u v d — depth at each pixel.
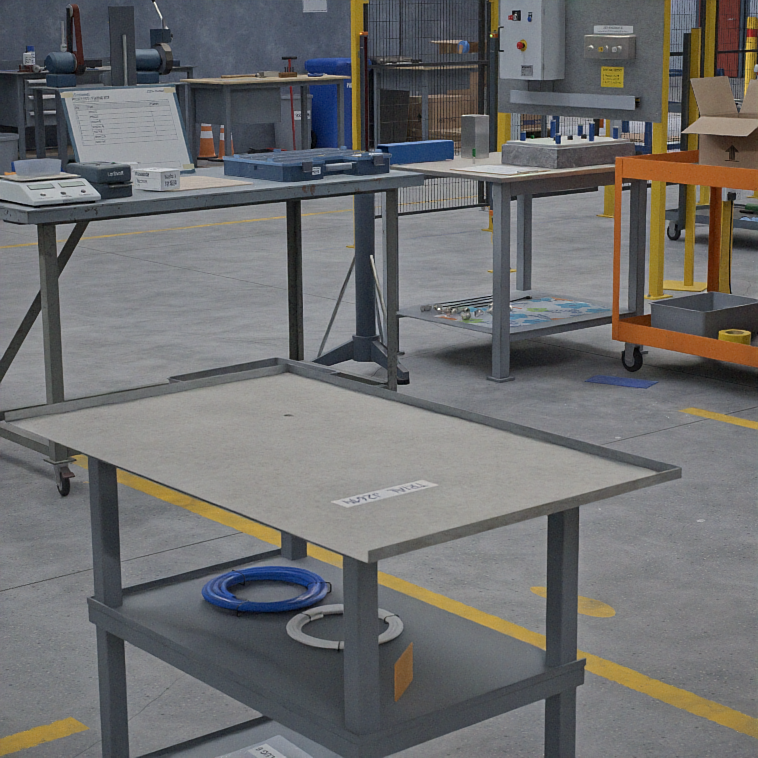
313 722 2.296
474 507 2.246
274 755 2.840
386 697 2.373
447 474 2.402
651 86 8.279
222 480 2.383
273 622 2.661
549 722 2.496
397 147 6.941
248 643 2.576
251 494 2.314
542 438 2.581
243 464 2.463
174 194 5.264
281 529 2.162
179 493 5.200
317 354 6.772
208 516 4.966
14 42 14.846
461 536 2.122
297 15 16.695
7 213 4.995
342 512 2.230
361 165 5.762
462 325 6.822
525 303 7.291
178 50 15.906
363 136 10.053
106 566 2.711
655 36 8.214
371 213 6.654
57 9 15.054
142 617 2.688
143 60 12.488
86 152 5.660
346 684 2.237
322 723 2.279
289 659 2.512
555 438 2.559
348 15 17.088
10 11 14.775
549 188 6.665
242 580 2.834
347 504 2.263
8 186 5.049
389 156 5.831
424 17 17.714
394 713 2.319
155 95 5.871
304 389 2.931
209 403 2.836
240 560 2.930
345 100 16.537
